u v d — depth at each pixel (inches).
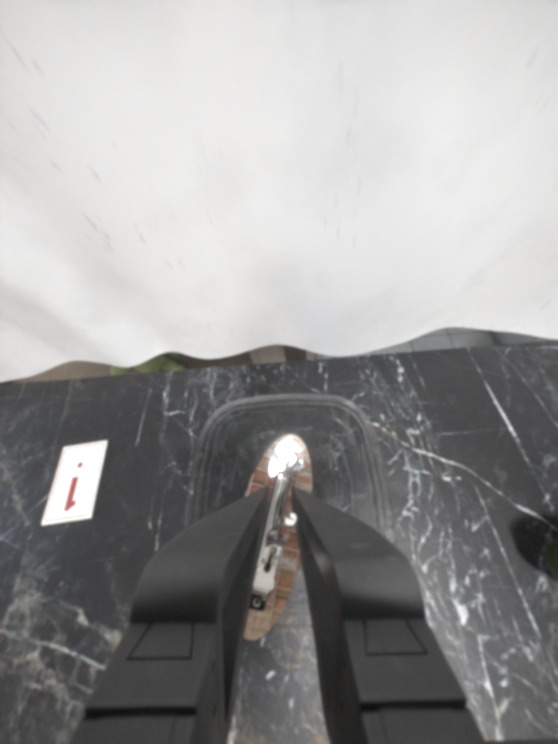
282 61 4.52
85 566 9.67
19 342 12.45
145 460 11.38
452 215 6.74
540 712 6.93
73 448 11.94
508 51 4.17
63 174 5.82
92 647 8.53
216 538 2.77
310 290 9.35
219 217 7.13
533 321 11.65
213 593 2.11
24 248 7.69
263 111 5.19
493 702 7.09
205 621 2.06
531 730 6.80
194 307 9.95
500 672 7.34
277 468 5.78
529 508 9.10
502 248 8.62
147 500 10.57
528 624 7.74
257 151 5.83
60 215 7.01
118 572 9.47
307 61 4.44
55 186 6.16
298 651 7.98
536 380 11.27
